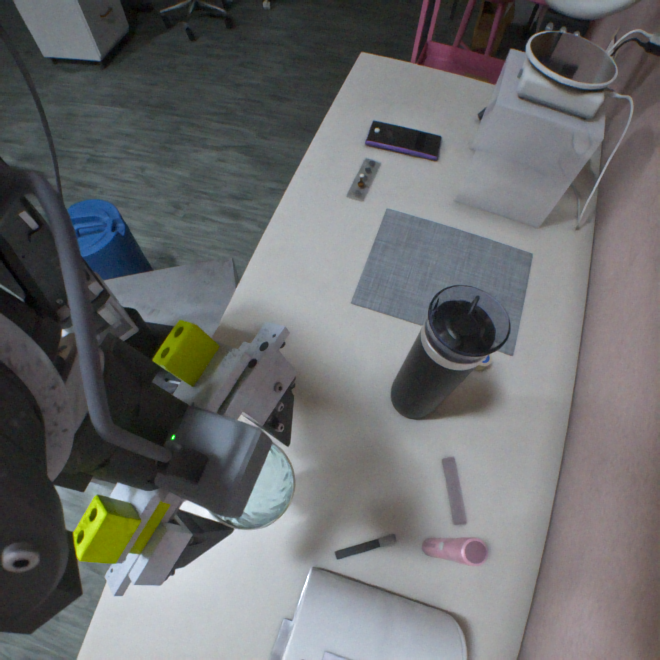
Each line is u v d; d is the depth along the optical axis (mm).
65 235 58
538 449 453
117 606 415
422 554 428
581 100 364
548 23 433
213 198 1465
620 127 523
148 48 1713
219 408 177
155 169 1507
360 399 467
